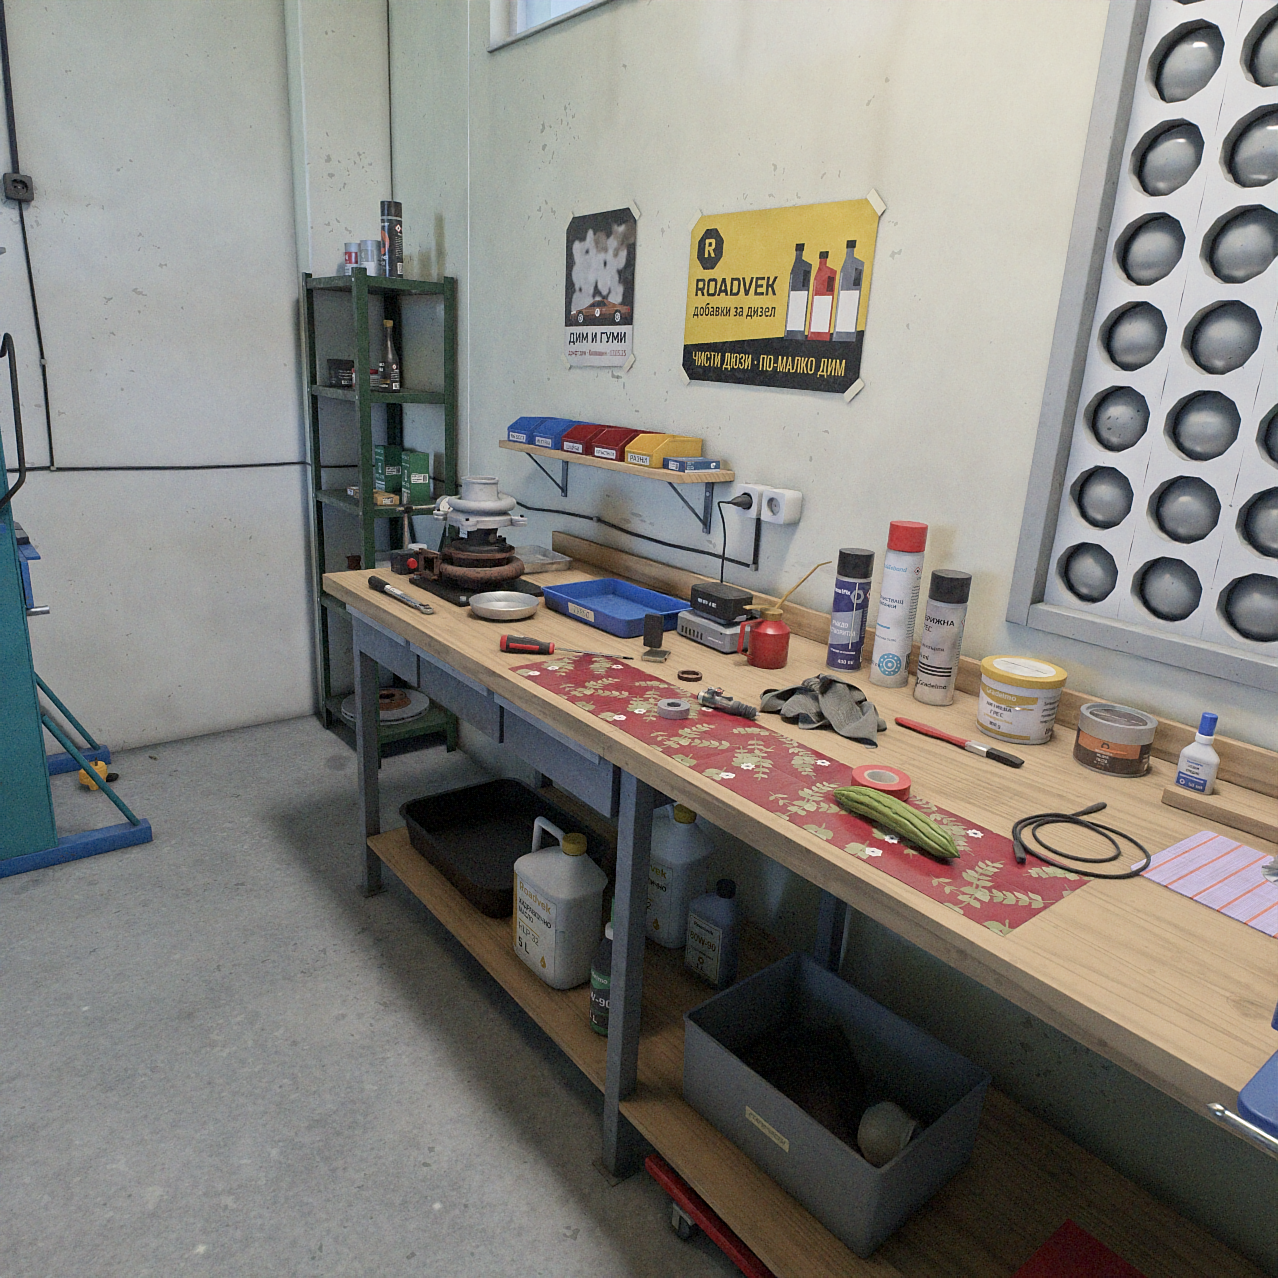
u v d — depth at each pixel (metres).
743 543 2.088
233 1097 1.778
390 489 3.304
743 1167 1.480
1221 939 0.950
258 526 3.326
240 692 3.436
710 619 1.844
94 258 2.824
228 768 3.136
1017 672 1.424
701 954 1.904
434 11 2.822
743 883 2.246
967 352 1.596
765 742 1.382
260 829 2.756
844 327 1.786
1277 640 1.328
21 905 2.332
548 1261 1.490
